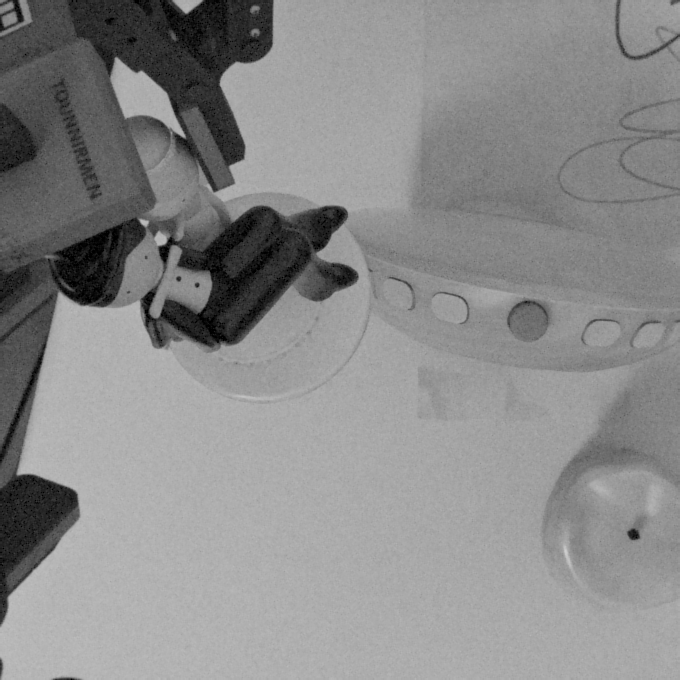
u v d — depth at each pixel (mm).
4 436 1359
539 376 840
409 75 846
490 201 843
